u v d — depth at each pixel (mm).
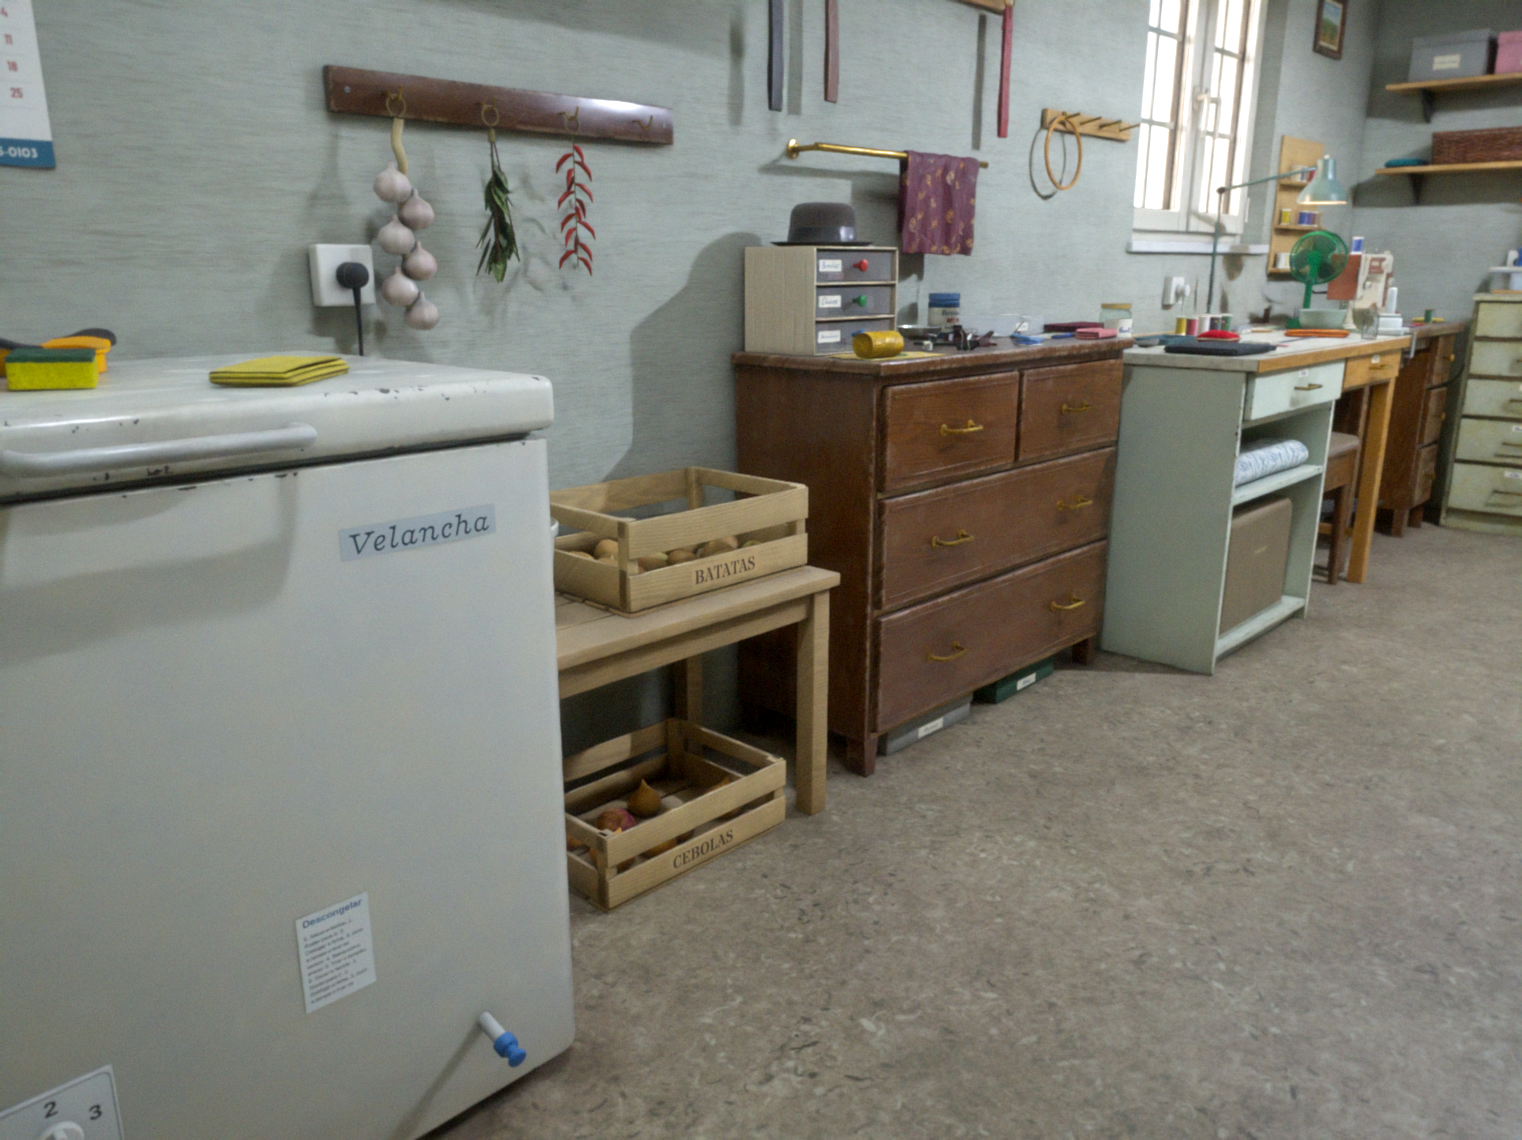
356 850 1131
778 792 1995
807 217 2119
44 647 896
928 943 1668
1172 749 2335
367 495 1071
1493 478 4143
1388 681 2714
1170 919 1729
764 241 2248
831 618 2171
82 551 903
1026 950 1651
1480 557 3861
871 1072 1402
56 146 1363
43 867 925
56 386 1056
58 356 1051
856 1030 1479
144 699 958
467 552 1162
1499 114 4252
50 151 1355
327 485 1041
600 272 1974
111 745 946
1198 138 3644
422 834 1185
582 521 1740
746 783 1918
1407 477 4082
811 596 1949
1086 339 2565
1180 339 2975
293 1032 1117
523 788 1271
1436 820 2035
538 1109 1341
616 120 1917
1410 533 4207
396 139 1607
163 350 1490
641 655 1688
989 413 2253
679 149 2051
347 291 1615
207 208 1497
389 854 1160
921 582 2188
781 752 2324
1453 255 4438
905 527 2117
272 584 1020
